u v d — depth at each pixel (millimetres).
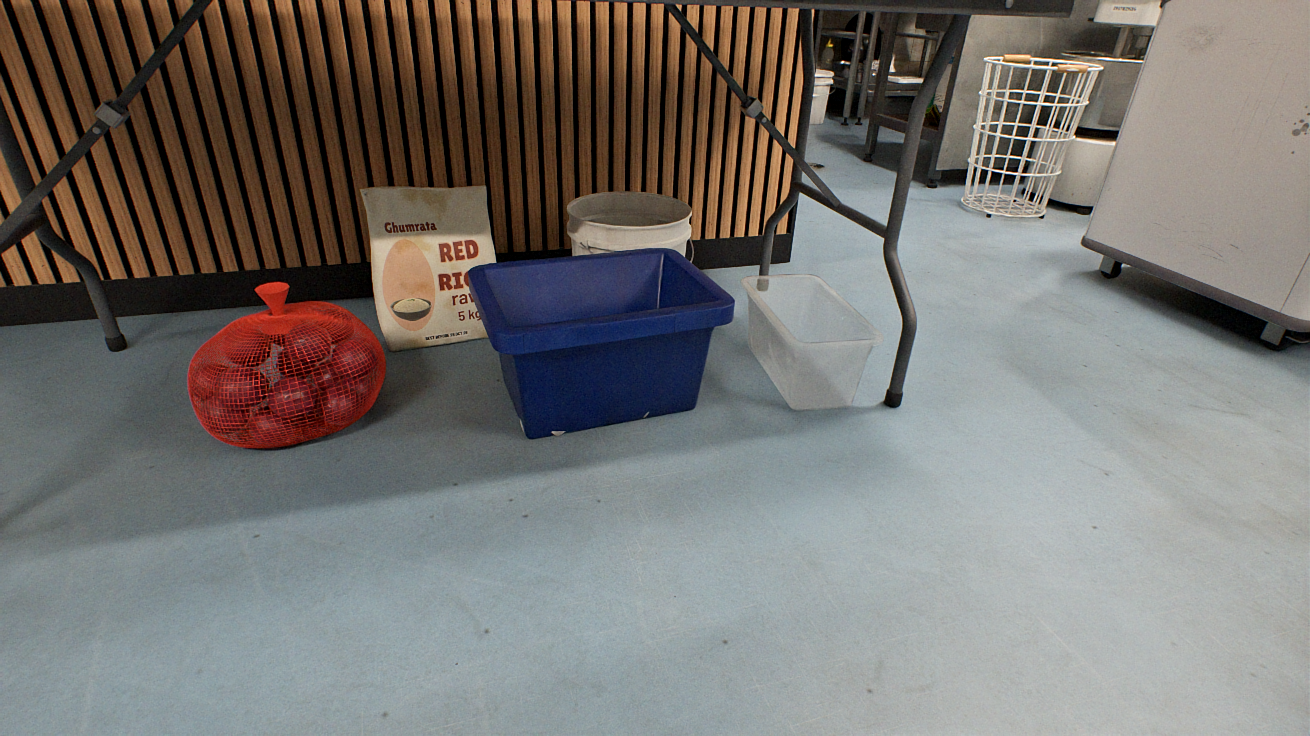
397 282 1345
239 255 1530
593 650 800
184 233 1475
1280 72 1448
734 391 1325
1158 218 1726
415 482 1052
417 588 871
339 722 712
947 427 1243
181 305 1529
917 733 726
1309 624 875
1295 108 1430
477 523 979
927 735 724
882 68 2980
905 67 4865
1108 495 1089
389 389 1284
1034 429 1248
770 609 863
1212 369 1482
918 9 916
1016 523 1022
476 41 1477
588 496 1039
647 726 721
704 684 767
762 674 781
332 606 841
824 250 2067
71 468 1050
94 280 1302
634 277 1344
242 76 1380
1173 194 1685
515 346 1019
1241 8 1502
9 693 726
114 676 748
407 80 1461
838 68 4215
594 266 1304
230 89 1374
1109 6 2396
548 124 1589
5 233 985
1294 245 1459
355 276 1614
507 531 967
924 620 857
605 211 1619
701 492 1057
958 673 792
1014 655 816
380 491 1031
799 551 954
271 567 892
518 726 716
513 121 1563
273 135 1442
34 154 1335
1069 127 2549
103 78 1306
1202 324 1691
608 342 1106
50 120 1320
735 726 725
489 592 870
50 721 701
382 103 1477
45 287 1434
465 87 1501
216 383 1014
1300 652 836
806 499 1052
